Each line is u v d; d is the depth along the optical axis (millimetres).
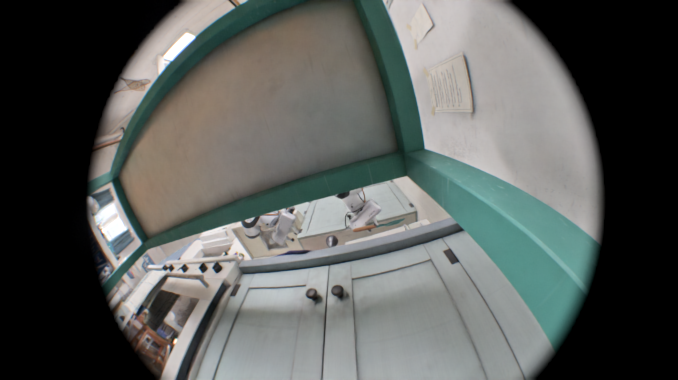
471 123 305
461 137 367
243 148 255
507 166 231
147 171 251
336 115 238
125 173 239
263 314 373
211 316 338
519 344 119
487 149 280
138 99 1510
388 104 226
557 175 114
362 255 491
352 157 269
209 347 249
